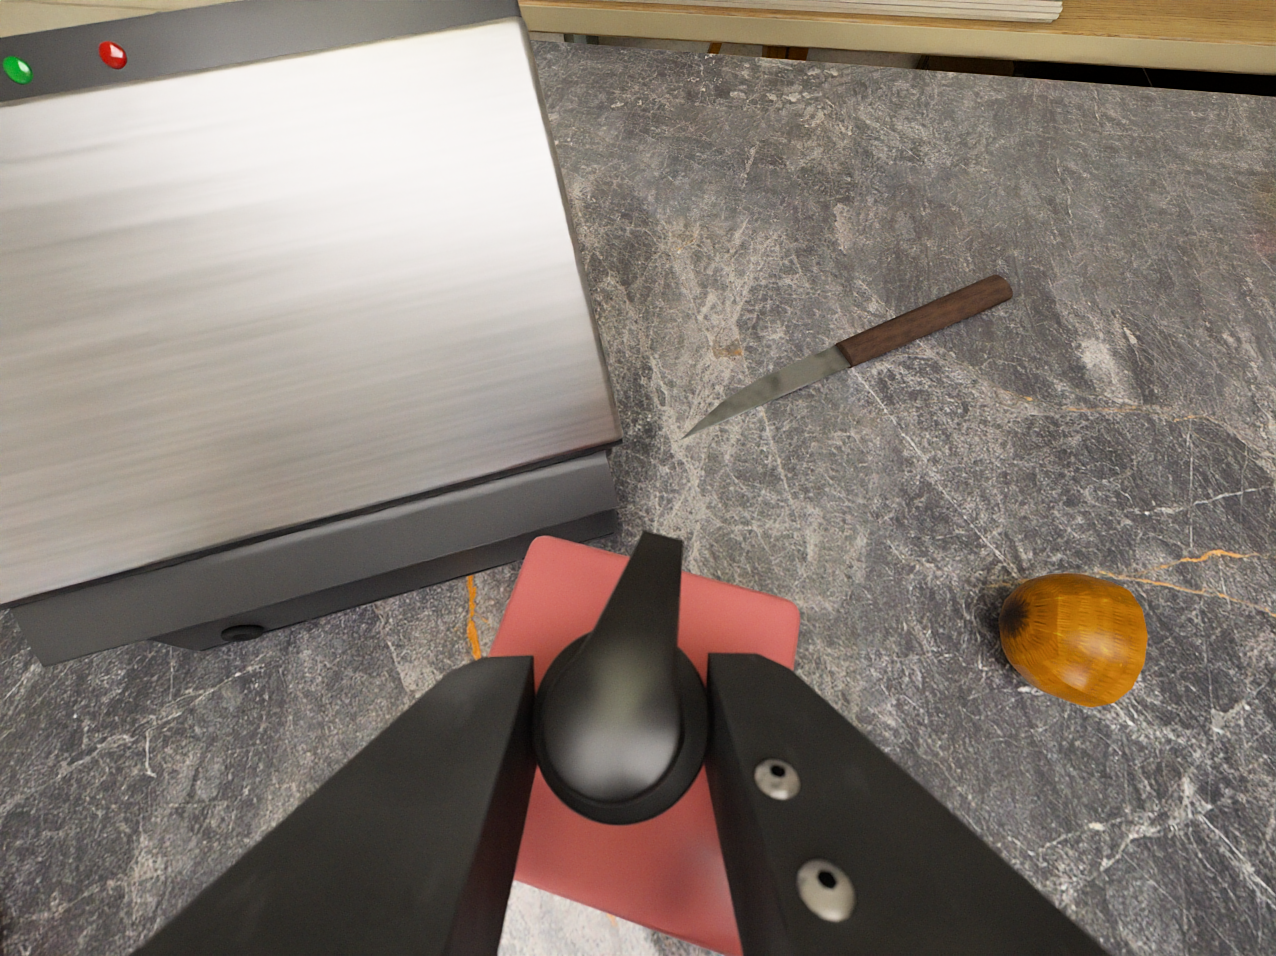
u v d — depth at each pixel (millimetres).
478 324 163
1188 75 815
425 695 88
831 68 456
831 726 81
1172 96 432
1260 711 234
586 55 469
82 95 128
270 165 139
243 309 149
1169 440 293
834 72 453
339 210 145
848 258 357
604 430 184
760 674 94
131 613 183
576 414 180
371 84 138
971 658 245
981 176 392
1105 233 364
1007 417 301
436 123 143
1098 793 221
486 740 77
